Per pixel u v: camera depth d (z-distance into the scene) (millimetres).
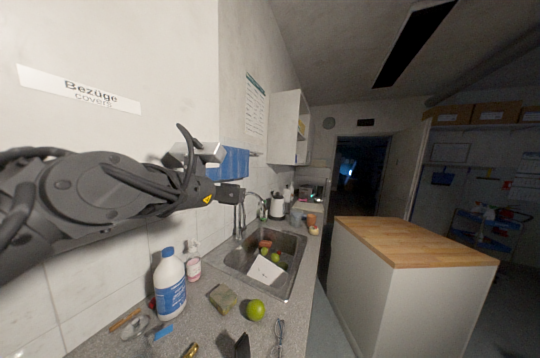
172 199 144
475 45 1288
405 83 1945
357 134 2679
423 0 968
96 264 395
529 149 1875
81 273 372
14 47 122
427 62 1537
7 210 71
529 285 1774
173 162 259
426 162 2330
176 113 253
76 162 88
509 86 1846
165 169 149
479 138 2049
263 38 1042
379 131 2538
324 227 3048
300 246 889
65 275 348
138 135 208
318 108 2914
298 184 2473
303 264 736
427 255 835
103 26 165
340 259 1246
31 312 311
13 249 69
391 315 816
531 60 1406
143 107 209
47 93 139
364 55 1499
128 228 451
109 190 101
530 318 1360
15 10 120
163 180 144
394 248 886
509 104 1725
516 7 970
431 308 841
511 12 1003
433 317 858
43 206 81
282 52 1387
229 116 813
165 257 435
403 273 767
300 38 1342
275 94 1210
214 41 307
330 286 1395
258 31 973
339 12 1088
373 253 893
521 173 1929
